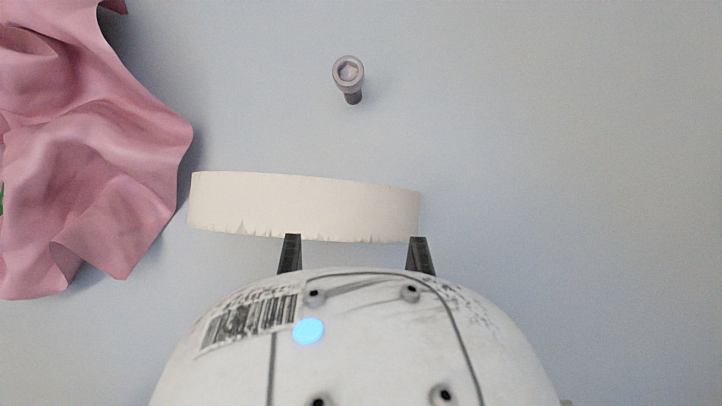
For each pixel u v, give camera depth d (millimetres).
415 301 64
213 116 262
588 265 244
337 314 61
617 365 239
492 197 249
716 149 245
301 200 143
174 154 232
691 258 241
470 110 254
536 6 256
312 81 260
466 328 63
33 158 209
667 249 242
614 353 240
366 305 63
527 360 65
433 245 249
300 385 51
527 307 244
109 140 223
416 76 257
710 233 241
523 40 255
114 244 229
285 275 73
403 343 57
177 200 259
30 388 256
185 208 259
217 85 263
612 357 239
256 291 69
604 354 240
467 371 56
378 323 60
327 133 257
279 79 262
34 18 207
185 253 257
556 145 250
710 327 238
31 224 216
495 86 254
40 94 233
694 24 250
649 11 252
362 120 257
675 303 240
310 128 258
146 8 270
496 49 256
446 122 254
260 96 261
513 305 244
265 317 62
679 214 243
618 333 240
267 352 57
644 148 247
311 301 62
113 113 238
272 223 142
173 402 56
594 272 243
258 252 255
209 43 266
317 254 253
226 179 149
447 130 254
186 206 259
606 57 252
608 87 250
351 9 262
